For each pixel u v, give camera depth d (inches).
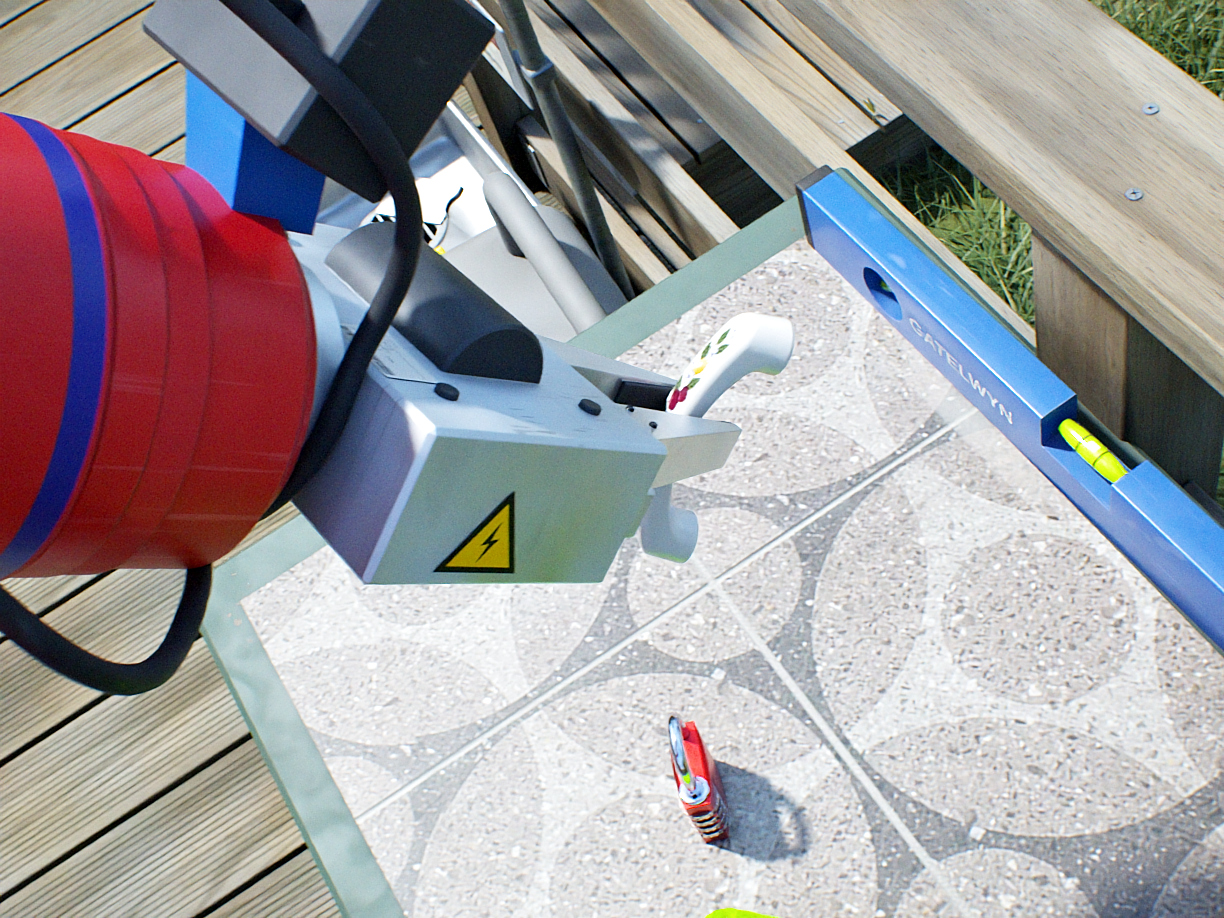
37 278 11.92
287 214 14.20
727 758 30.14
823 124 94.54
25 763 69.26
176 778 67.03
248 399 13.39
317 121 12.83
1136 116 27.74
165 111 89.43
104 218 12.61
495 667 32.37
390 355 15.18
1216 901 26.70
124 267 12.53
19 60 95.11
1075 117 28.06
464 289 16.06
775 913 28.41
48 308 11.95
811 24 32.16
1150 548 29.04
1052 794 28.29
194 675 69.46
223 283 13.28
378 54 12.84
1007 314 37.51
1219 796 27.56
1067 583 30.27
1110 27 28.92
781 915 28.36
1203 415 32.55
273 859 63.93
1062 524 30.92
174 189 13.43
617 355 35.82
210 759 67.21
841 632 30.89
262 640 34.10
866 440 32.98
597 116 60.05
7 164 12.20
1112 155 27.43
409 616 33.50
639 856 29.57
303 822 31.74
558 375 16.86
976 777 28.78
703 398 19.67
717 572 32.24
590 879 29.57
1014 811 28.30
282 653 33.80
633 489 16.29
